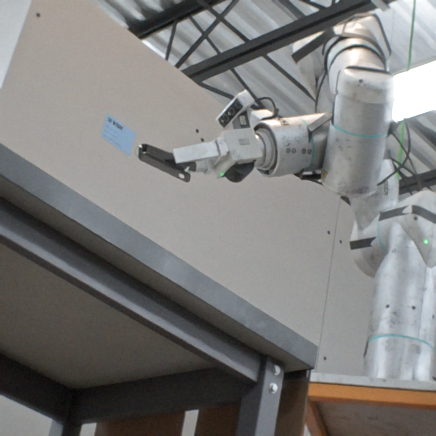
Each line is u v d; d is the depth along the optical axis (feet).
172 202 8.901
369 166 5.776
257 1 19.648
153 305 4.544
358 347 10.426
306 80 6.886
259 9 19.821
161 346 5.151
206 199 9.227
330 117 5.888
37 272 4.641
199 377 5.296
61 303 4.902
